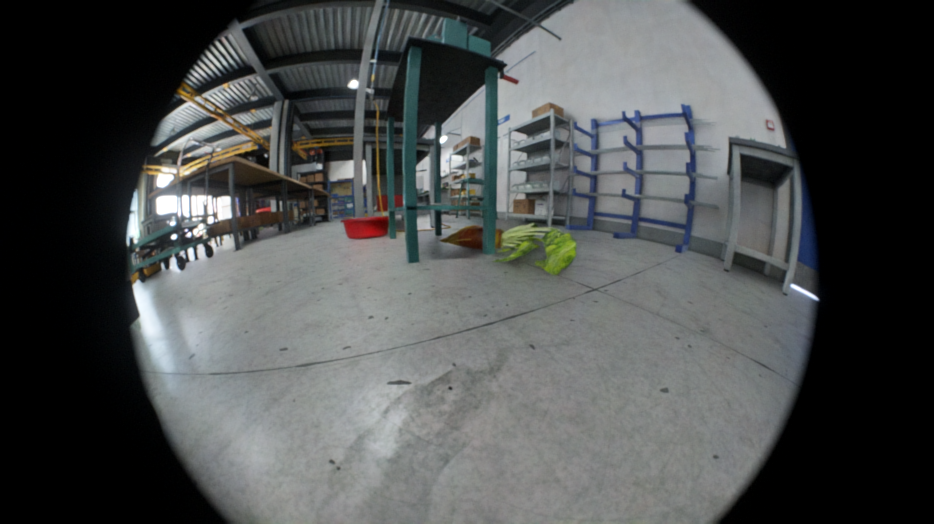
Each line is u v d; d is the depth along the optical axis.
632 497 0.074
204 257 0.993
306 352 0.231
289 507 0.055
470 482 0.110
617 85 1.593
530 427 0.157
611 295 0.441
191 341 0.158
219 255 1.012
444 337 0.295
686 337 0.250
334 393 0.177
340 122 8.075
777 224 0.488
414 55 0.466
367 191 1.598
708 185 1.109
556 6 1.525
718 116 0.740
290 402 0.150
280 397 0.151
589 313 0.361
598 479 0.098
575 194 2.143
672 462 0.085
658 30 0.723
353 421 0.151
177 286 0.351
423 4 2.085
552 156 2.329
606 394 0.181
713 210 1.122
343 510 0.072
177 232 0.497
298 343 0.246
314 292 0.430
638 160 1.664
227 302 0.324
